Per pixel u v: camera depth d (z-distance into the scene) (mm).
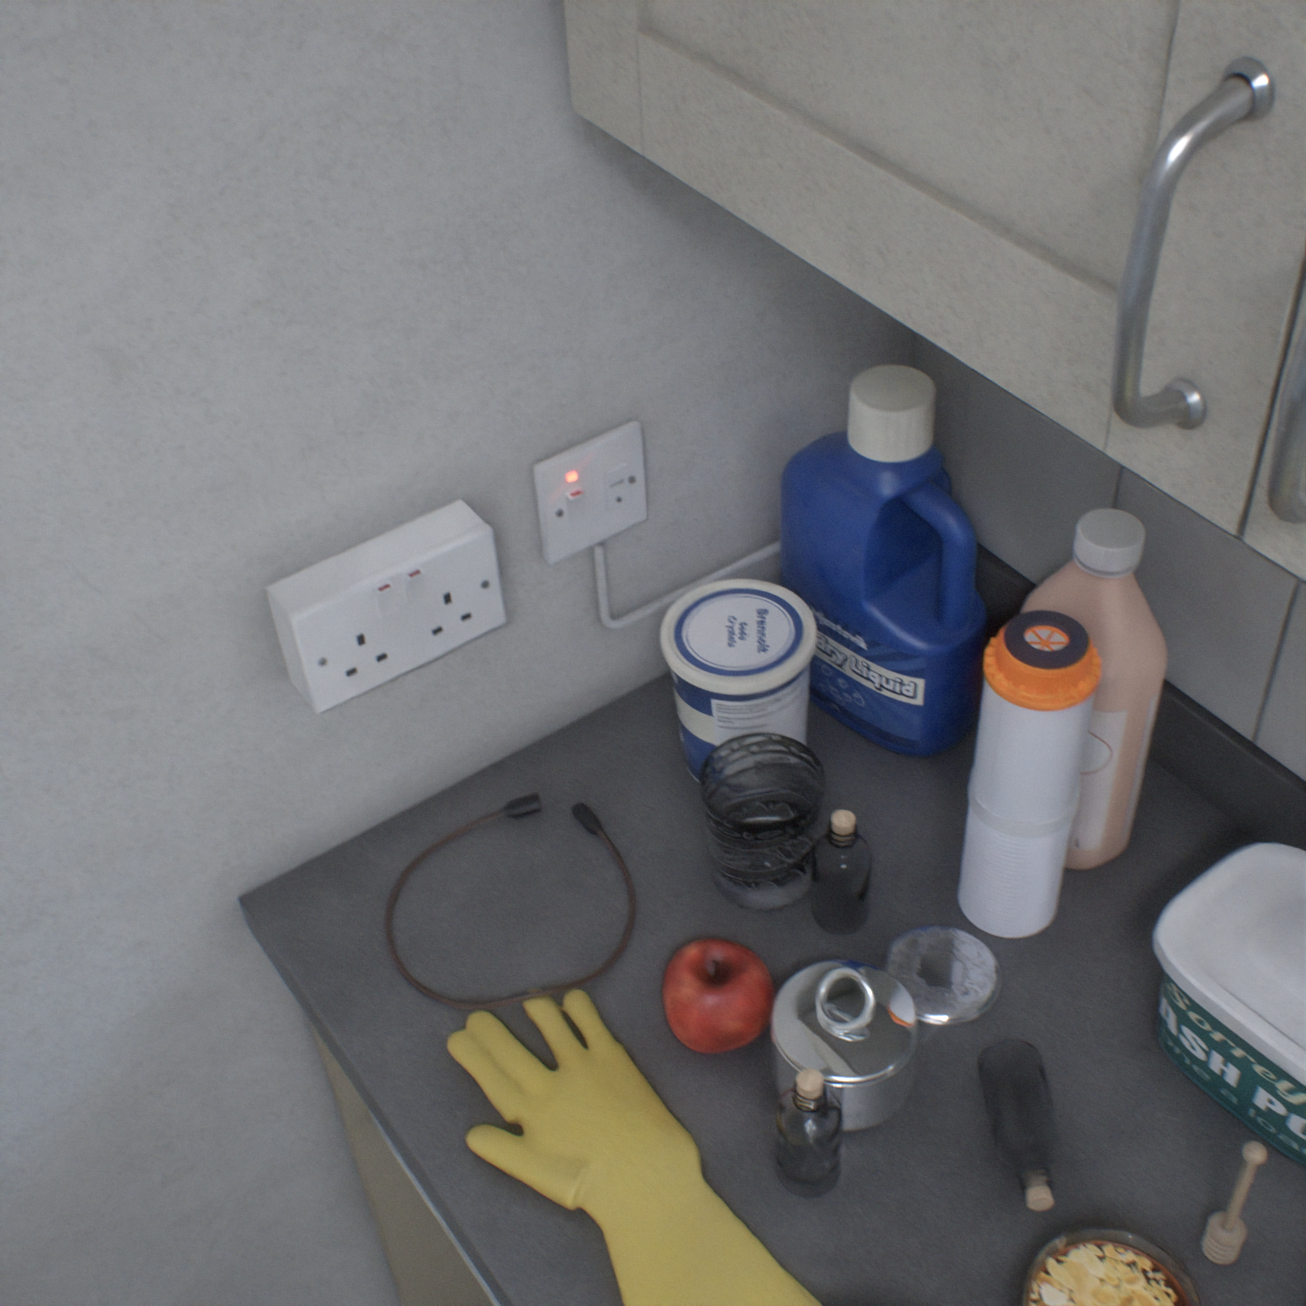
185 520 1022
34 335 902
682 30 859
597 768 1300
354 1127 1433
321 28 900
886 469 1160
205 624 1074
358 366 1033
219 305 956
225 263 943
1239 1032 997
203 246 930
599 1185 1029
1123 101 639
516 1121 1070
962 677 1245
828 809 1259
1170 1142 1051
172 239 917
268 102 906
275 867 1234
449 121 976
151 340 943
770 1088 1092
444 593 1122
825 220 814
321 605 1068
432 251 1019
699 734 1235
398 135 962
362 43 919
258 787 1180
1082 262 693
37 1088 1217
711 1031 1078
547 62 993
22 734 1039
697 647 1207
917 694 1241
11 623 991
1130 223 662
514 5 960
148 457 983
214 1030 1295
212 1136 1364
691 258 1143
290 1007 1332
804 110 804
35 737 1046
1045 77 667
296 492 1059
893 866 1218
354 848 1254
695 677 1184
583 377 1145
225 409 995
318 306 994
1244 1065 1022
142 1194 1353
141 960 1207
